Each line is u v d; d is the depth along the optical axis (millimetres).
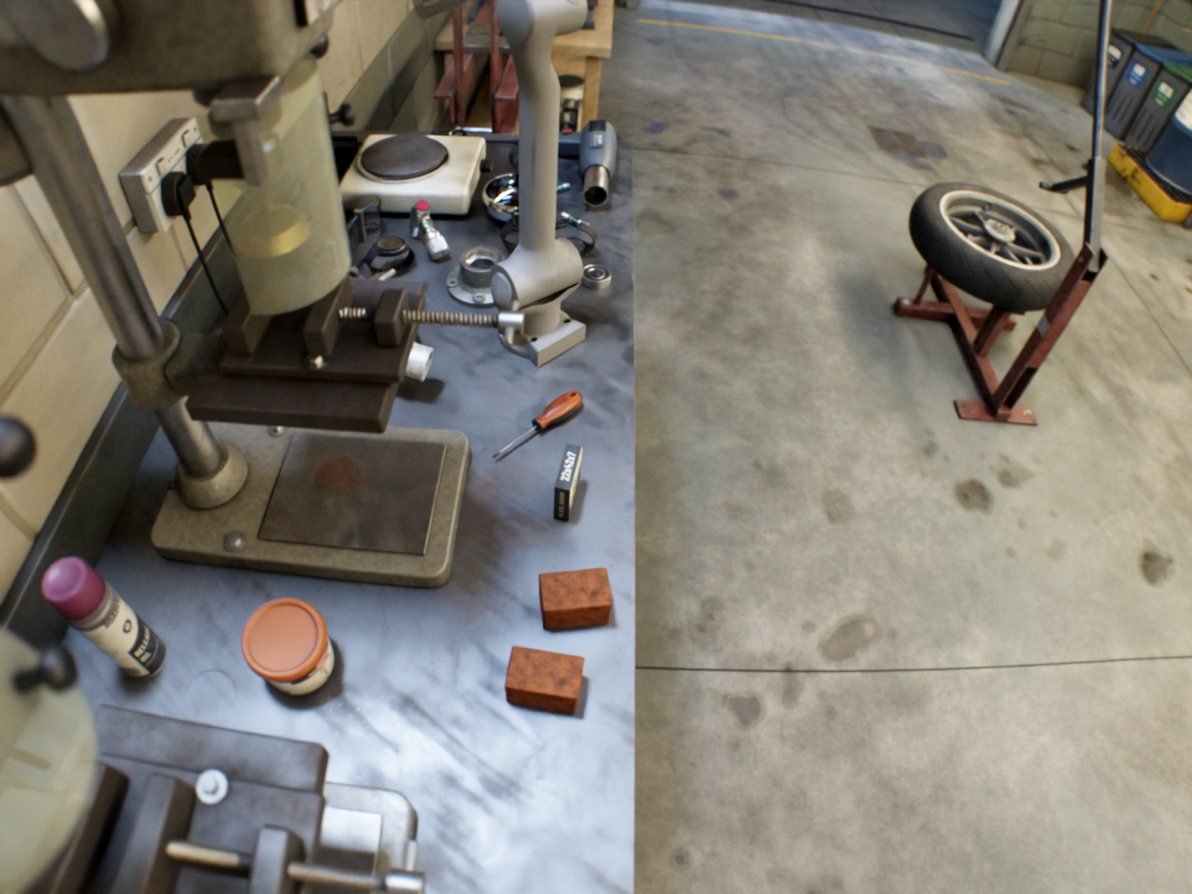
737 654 1673
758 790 1462
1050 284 2085
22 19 313
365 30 1524
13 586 593
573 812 611
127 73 359
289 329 592
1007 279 2082
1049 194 3433
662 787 1456
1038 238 2321
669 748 1515
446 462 820
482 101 2965
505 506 822
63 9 309
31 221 595
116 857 353
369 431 566
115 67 356
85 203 472
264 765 416
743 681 1629
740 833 1398
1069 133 4107
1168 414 2375
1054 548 1933
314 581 737
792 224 2894
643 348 2326
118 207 733
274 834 352
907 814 1432
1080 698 1624
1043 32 4543
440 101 2447
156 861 334
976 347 2416
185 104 842
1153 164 3592
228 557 717
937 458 2125
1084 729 1568
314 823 386
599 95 3567
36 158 431
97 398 734
